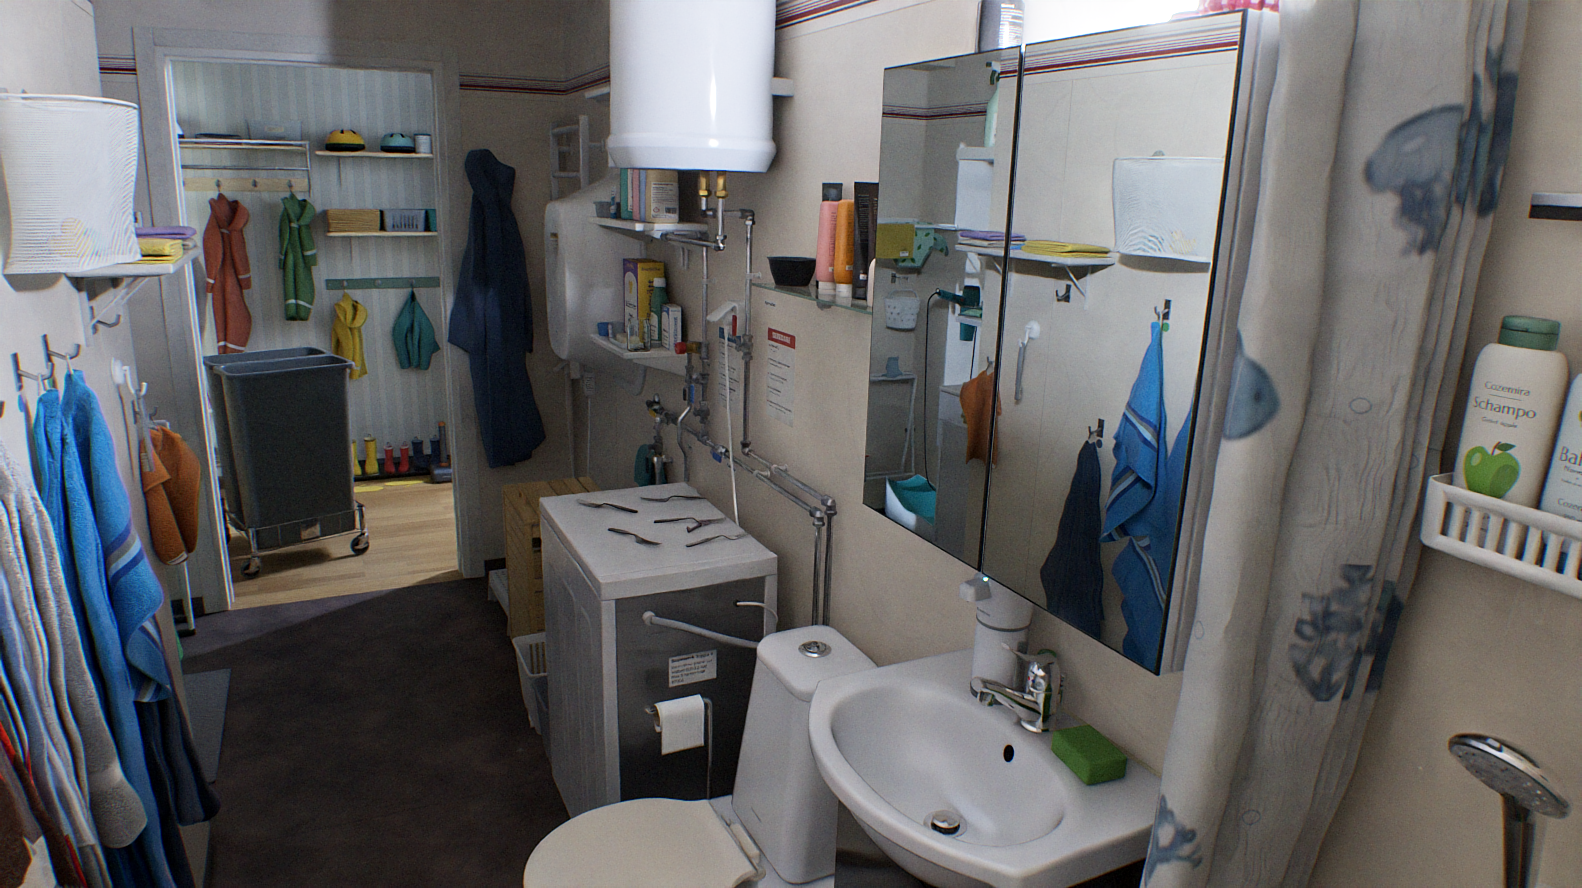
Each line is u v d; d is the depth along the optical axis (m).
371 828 2.504
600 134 3.412
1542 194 0.779
